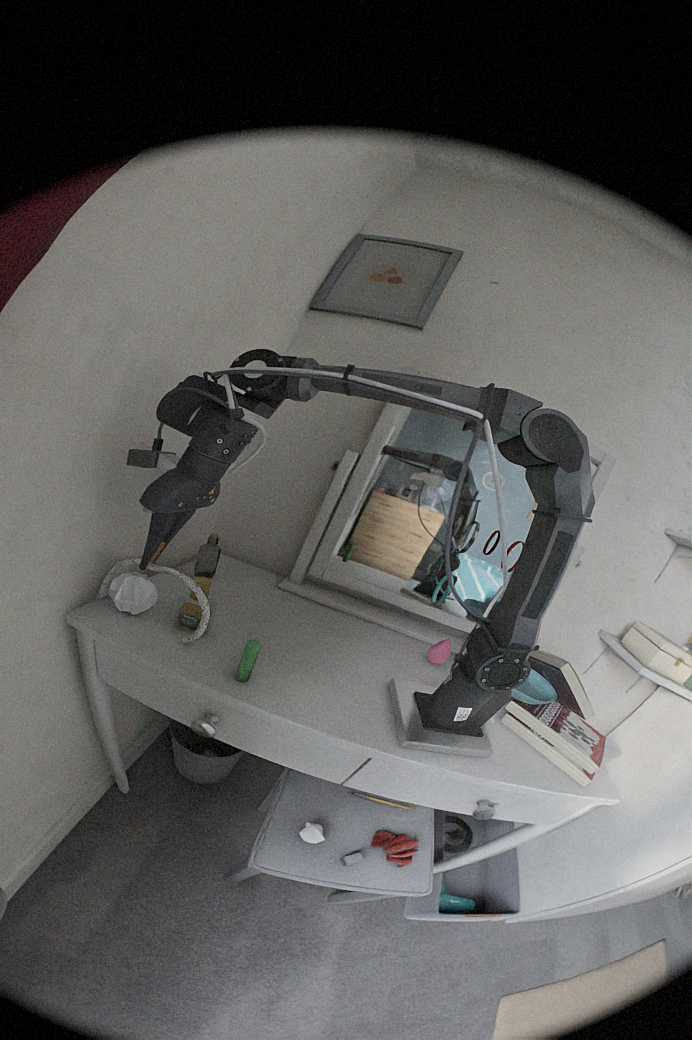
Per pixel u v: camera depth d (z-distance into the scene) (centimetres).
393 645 59.1
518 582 30.8
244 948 36.9
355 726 36.9
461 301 38.2
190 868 56.9
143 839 60.1
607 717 71.5
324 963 35.7
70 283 10.8
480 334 41.7
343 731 35.5
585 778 33.7
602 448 46.1
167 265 16.6
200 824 71.6
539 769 36.2
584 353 36.8
